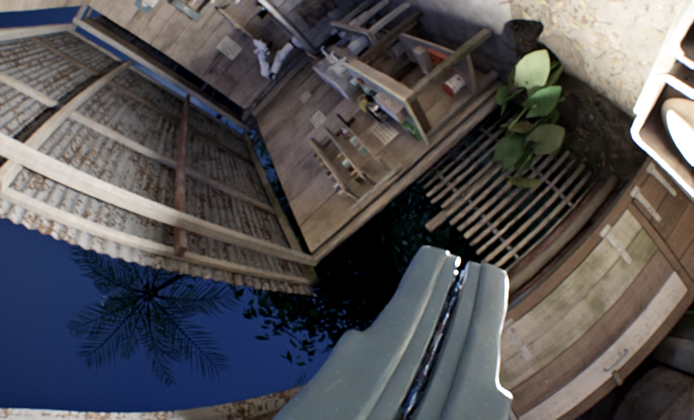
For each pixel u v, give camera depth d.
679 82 0.081
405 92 1.423
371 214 1.972
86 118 1.115
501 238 1.556
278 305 9.390
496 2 0.958
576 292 0.680
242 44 2.820
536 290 0.785
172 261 1.204
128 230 1.068
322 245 2.114
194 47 2.528
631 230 0.581
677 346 0.339
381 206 1.950
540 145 1.213
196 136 2.595
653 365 0.442
